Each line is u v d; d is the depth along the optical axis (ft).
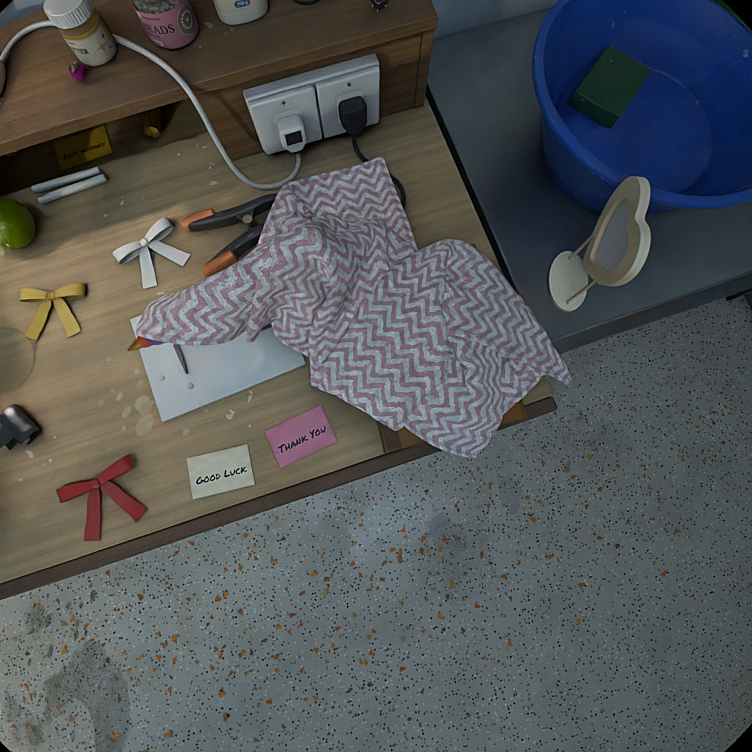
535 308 2.054
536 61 1.748
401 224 1.785
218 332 1.419
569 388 4.561
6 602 4.168
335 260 1.340
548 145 1.978
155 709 3.980
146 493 1.641
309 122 1.747
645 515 4.302
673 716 3.936
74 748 3.906
